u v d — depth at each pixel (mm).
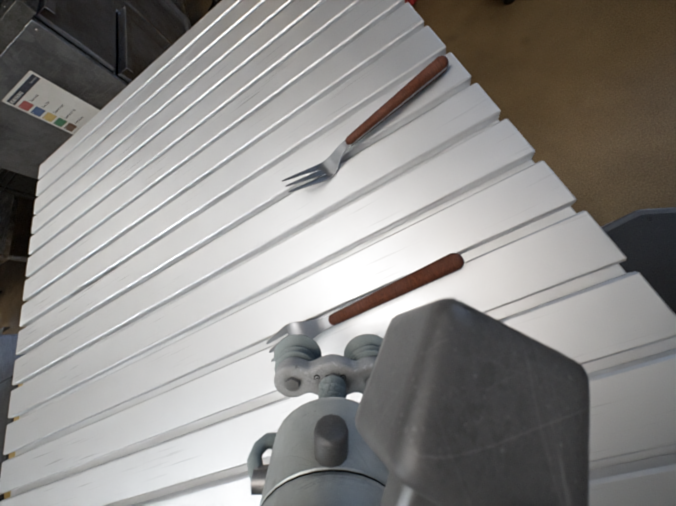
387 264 230
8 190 1991
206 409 266
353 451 90
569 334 172
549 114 958
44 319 429
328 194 272
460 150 229
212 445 254
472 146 226
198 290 311
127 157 456
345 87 298
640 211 600
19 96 954
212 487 243
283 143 315
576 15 1005
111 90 1032
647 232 586
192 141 388
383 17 308
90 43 937
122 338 343
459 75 247
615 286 169
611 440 153
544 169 200
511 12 1111
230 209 323
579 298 174
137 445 305
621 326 163
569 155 902
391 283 213
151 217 382
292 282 277
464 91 241
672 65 850
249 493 228
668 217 579
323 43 330
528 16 1078
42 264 480
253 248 293
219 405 262
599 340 165
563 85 963
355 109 291
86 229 447
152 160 423
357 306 217
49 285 461
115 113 511
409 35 288
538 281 185
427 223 225
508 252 196
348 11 332
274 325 259
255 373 255
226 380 265
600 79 921
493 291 194
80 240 458
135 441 292
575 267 179
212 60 421
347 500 75
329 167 277
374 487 81
